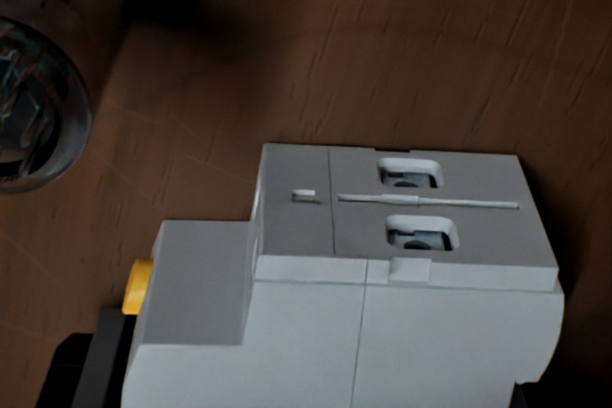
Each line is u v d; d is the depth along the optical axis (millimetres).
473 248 154
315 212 159
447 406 165
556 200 186
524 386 183
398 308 154
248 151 179
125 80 171
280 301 152
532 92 174
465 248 154
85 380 168
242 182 183
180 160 180
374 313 154
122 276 194
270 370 160
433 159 176
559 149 180
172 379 160
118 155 179
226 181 182
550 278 152
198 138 177
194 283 170
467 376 161
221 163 180
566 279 196
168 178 182
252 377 161
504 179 172
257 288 151
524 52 170
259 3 164
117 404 168
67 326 200
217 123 176
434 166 175
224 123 176
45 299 196
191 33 167
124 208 185
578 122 177
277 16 165
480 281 152
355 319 155
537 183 184
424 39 168
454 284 152
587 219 189
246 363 159
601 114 177
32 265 192
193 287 169
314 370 160
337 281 152
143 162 180
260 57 169
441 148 180
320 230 155
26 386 208
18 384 208
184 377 160
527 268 151
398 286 152
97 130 176
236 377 161
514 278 152
